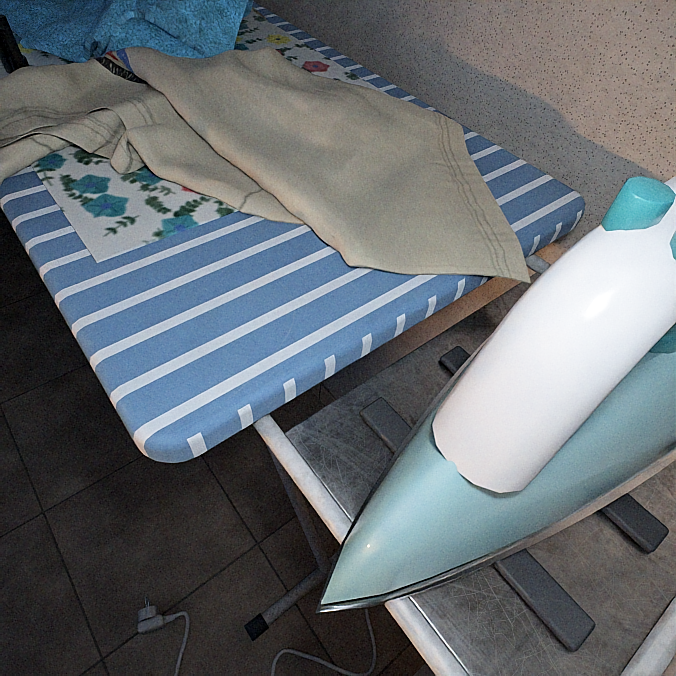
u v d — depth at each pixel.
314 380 0.230
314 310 0.243
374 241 0.270
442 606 0.190
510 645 0.183
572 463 0.165
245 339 0.228
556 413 0.124
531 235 0.298
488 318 0.291
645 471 0.219
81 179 0.295
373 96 0.359
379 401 0.242
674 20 0.334
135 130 0.285
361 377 0.991
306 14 0.628
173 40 0.392
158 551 0.976
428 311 0.263
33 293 1.390
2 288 1.394
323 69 0.423
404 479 0.163
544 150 0.451
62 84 0.336
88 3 0.424
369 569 0.160
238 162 0.298
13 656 0.852
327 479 0.219
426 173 0.324
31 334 1.298
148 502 1.037
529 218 0.307
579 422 0.128
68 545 0.972
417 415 0.244
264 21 0.485
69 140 0.295
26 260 1.473
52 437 1.115
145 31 0.383
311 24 0.629
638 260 0.111
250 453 1.125
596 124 0.404
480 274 0.269
